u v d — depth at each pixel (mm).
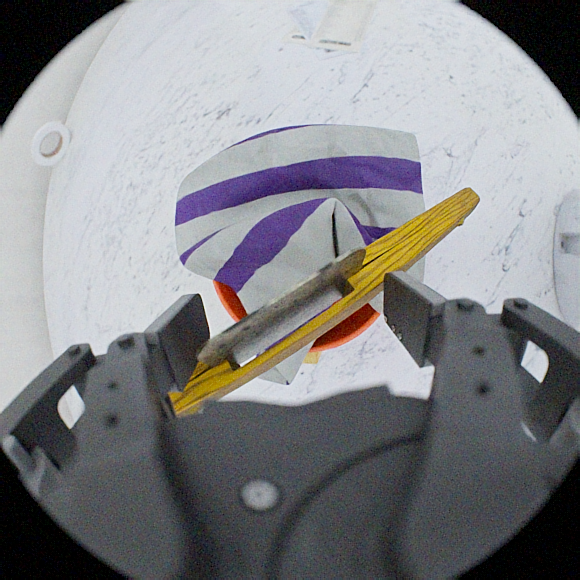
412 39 177
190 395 86
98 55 335
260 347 105
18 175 352
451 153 203
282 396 297
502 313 51
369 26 188
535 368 200
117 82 313
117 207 335
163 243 314
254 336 89
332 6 189
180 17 252
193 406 88
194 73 265
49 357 586
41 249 528
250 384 307
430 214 110
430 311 63
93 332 404
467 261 218
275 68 236
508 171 184
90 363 52
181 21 253
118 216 336
